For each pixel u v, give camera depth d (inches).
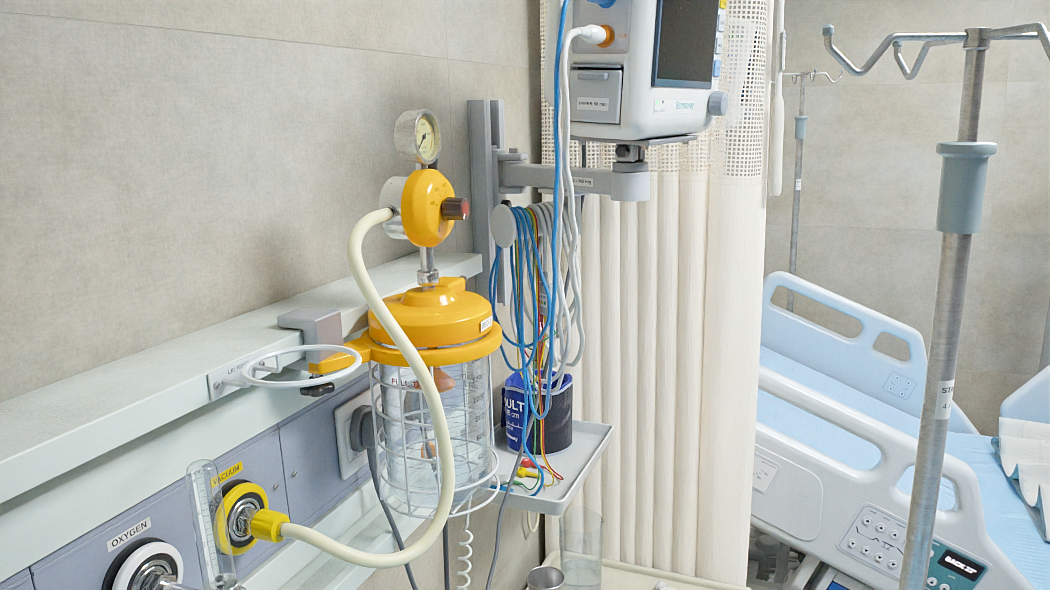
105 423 19.20
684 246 52.92
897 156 117.97
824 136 121.55
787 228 127.36
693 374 54.85
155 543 22.24
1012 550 63.95
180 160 25.68
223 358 23.67
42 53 20.72
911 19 112.59
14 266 20.45
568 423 51.09
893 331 90.33
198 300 26.90
